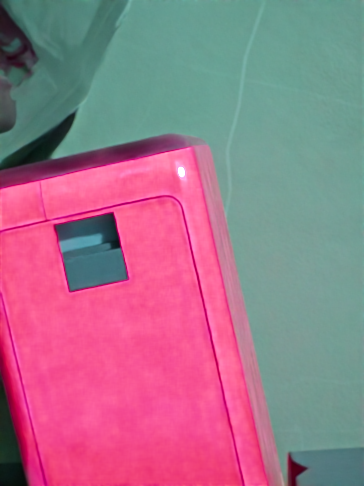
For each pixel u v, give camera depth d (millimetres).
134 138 163
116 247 107
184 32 162
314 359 164
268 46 162
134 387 107
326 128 162
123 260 106
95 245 107
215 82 162
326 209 163
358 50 161
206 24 162
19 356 107
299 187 163
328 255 163
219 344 106
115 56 163
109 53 163
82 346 107
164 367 106
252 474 107
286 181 163
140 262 106
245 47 162
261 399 143
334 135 162
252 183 163
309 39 161
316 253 163
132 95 163
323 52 161
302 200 163
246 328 144
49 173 107
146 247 106
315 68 162
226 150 163
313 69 162
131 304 106
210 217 108
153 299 106
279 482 142
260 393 144
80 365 107
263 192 163
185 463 107
